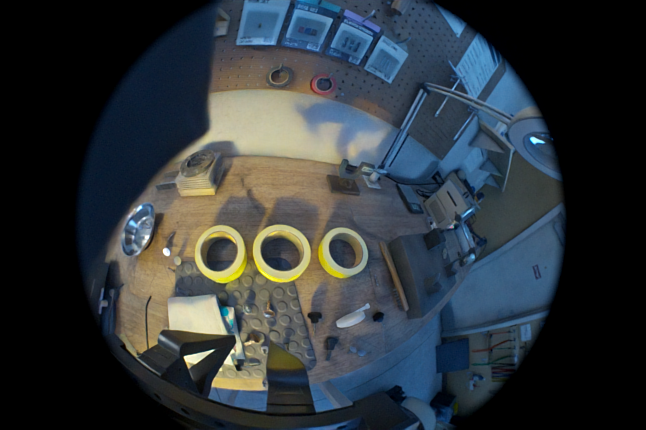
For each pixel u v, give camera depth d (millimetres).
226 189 311
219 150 346
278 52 135
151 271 133
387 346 217
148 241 136
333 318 236
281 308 219
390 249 365
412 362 800
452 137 360
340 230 315
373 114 322
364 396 534
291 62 167
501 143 171
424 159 522
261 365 141
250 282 226
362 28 78
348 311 251
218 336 65
